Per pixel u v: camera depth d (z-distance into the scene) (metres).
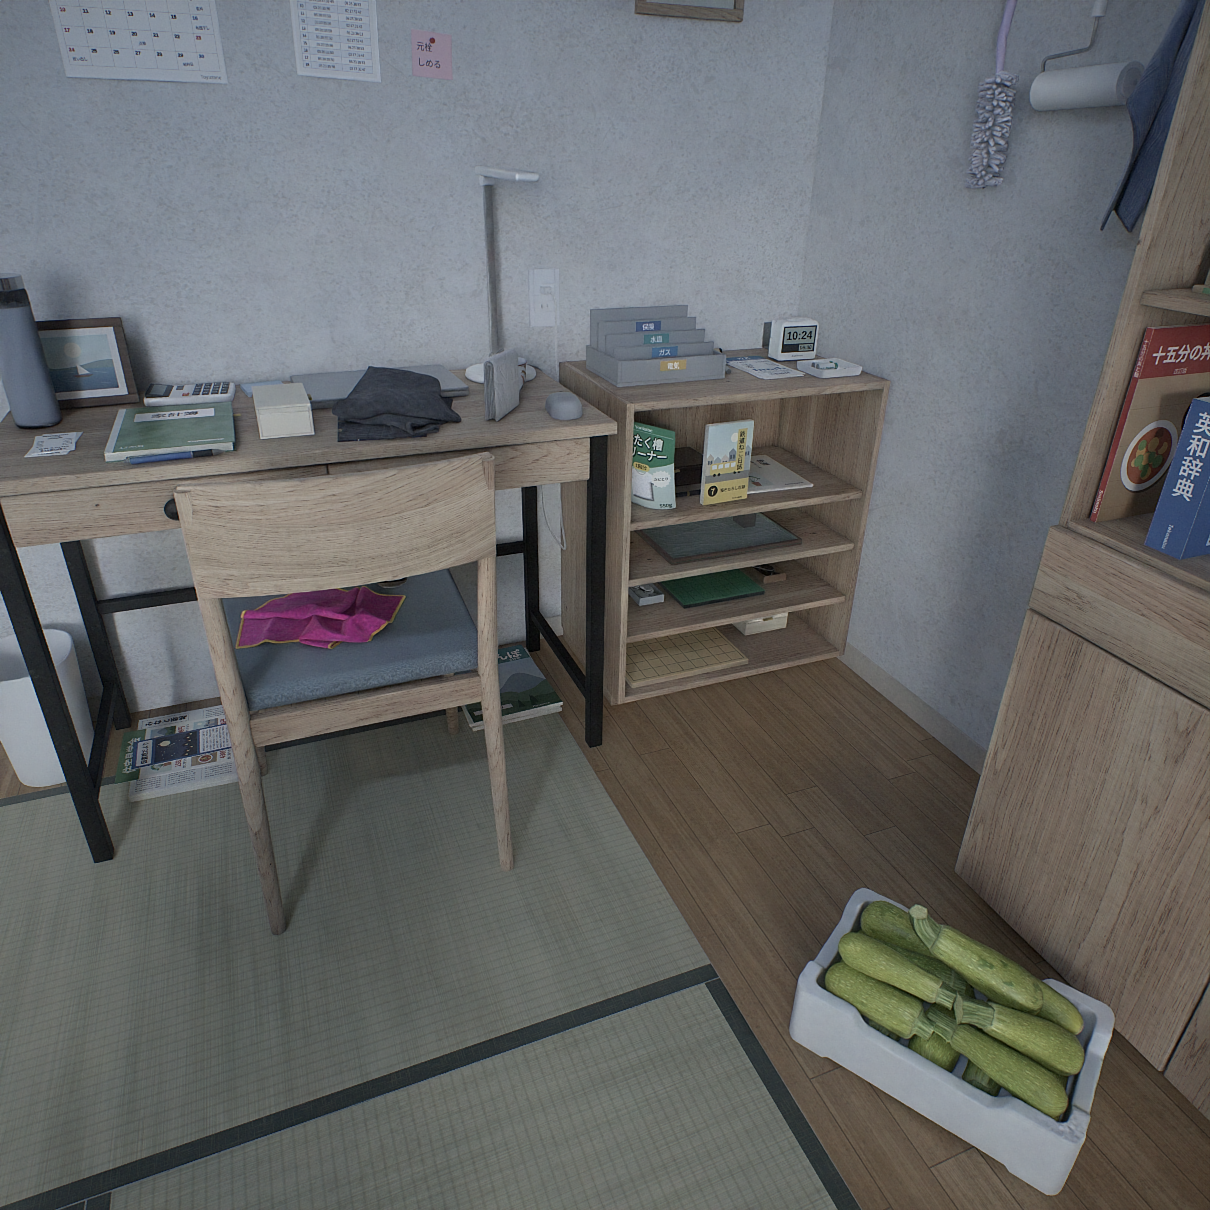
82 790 1.473
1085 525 1.170
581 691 1.871
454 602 1.532
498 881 1.522
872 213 1.847
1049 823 1.277
